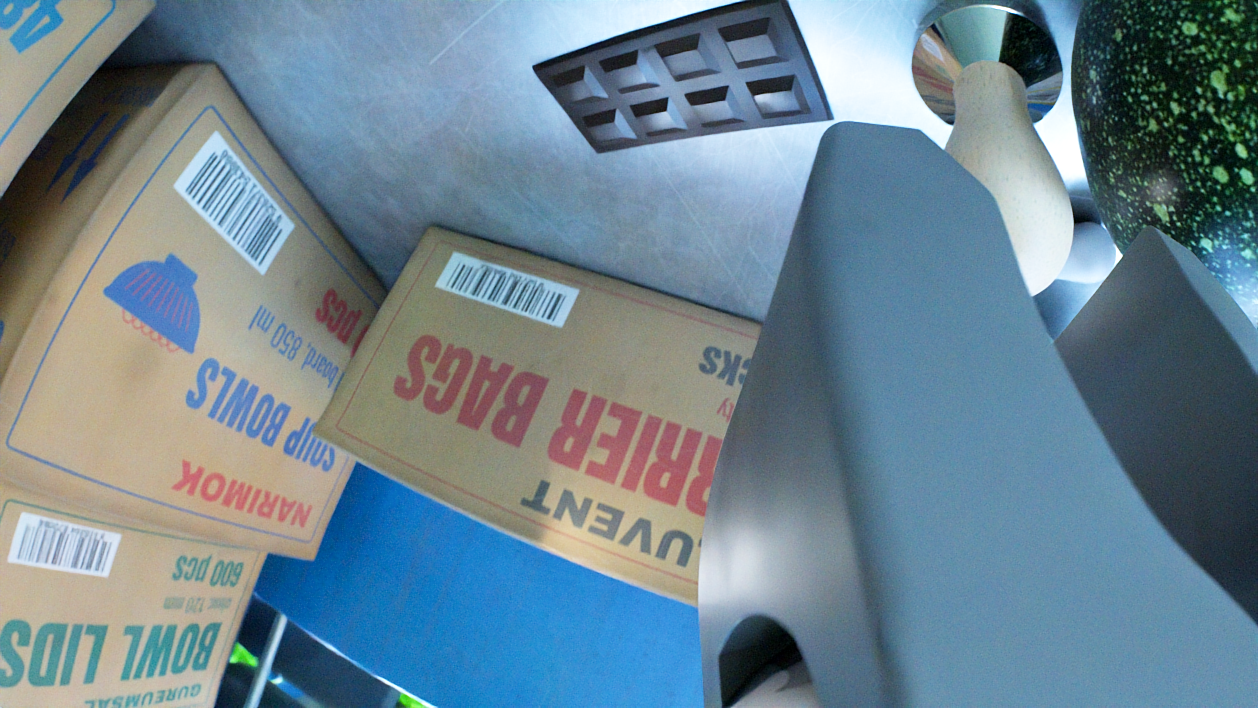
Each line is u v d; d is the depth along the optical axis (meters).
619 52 0.225
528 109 0.286
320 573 0.741
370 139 0.365
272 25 0.276
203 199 0.368
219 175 0.377
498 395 0.385
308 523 0.616
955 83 0.155
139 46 0.334
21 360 0.232
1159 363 0.062
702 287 0.387
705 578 0.095
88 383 0.296
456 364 0.397
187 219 0.358
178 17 0.286
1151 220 0.083
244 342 0.457
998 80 0.138
